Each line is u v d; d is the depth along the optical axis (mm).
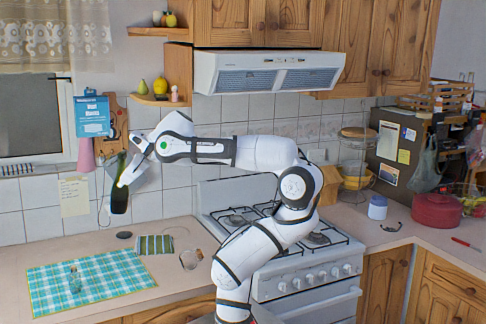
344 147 2605
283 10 1821
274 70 1683
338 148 2586
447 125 2362
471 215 2344
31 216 1903
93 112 1812
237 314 1375
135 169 1346
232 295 1368
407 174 2404
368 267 2043
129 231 2035
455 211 2147
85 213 2006
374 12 2028
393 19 2085
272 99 2288
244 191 2285
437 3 2183
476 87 3002
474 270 1838
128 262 1788
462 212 2316
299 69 1731
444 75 2827
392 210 2380
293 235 1251
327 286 1891
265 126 2315
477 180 3181
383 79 2162
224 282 1259
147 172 2088
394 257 2108
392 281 2158
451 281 1988
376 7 2021
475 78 2971
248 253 1280
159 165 2106
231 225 2101
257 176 2307
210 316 1626
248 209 2296
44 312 1470
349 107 2537
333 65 1790
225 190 2234
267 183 2341
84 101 1784
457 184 2592
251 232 1305
